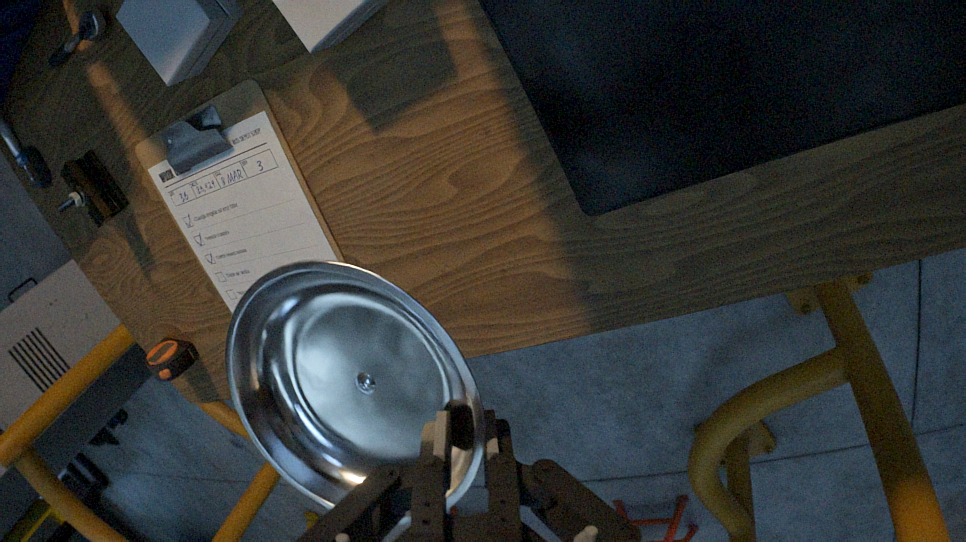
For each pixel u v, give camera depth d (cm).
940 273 104.5
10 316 136.1
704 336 139.3
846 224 33.1
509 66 34.6
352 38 36.5
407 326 24.6
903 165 29.1
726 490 122.4
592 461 186.8
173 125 44.0
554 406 174.6
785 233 35.2
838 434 144.5
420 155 41.0
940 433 130.9
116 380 211.9
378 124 40.4
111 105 47.7
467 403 24.3
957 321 109.3
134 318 72.4
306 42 33.1
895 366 123.8
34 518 151.7
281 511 323.9
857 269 34.7
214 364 71.4
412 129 39.8
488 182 40.6
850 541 174.6
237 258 54.8
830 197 32.4
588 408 170.3
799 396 93.2
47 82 48.6
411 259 47.7
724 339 137.8
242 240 52.8
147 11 34.8
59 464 177.5
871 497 156.5
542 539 17.0
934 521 53.6
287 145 43.9
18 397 133.1
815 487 161.6
